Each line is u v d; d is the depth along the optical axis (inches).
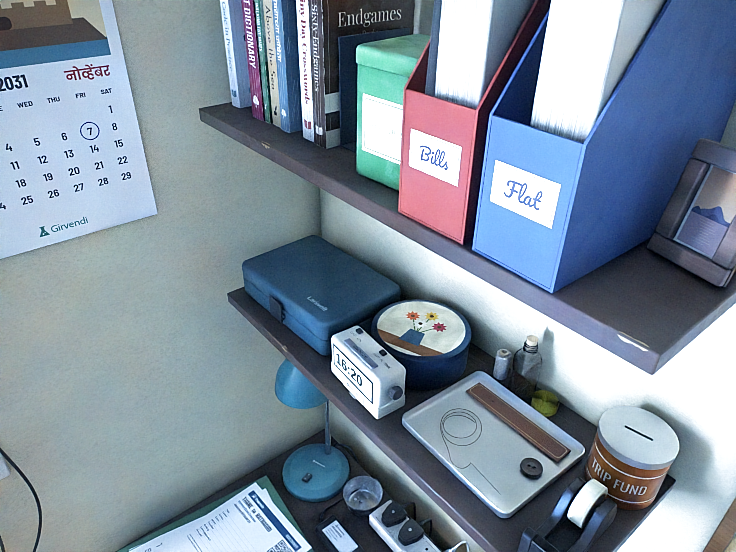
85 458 41.11
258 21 27.99
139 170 34.16
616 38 13.52
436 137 18.72
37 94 28.98
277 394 43.19
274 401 51.82
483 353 35.04
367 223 40.66
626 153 16.09
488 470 27.54
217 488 52.02
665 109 16.42
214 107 33.20
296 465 50.93
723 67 17.67
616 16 13.27
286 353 35.31
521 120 17.63
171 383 43.21
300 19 25.56
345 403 31.35
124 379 40.31
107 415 40.71
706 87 17.53
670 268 18.39
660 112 16.30
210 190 38.14
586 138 14.56
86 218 33.37
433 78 18.89
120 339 38.69
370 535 46.12
